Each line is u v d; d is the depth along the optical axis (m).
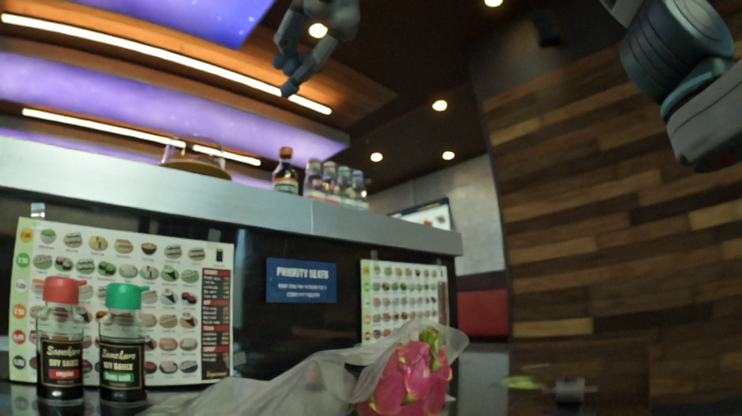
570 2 1.679
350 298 0.661
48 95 2.521
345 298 0.653
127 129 3.615
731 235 0.838
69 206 0.394
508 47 2.156
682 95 0.181
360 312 0.669
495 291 2.399
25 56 1.937
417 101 3.447
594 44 1.566
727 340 0.765
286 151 0.847
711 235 0.948
